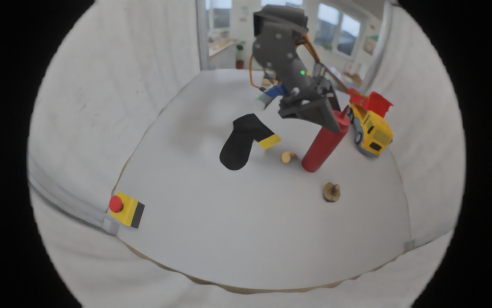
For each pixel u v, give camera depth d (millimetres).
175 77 513
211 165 353
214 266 219
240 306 131
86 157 176
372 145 352
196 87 599
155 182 314
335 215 284
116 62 187
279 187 326
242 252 240
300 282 198
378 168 372
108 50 134
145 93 357
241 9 1631
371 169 368
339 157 389
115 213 202
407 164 313
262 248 246
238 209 293
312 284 192
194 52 582
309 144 411
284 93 254
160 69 393
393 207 278
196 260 222
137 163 342
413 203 238
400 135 359
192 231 257
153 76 373
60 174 83
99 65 131
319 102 188
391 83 364
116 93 235
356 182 338
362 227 258
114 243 168
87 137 172
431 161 156
